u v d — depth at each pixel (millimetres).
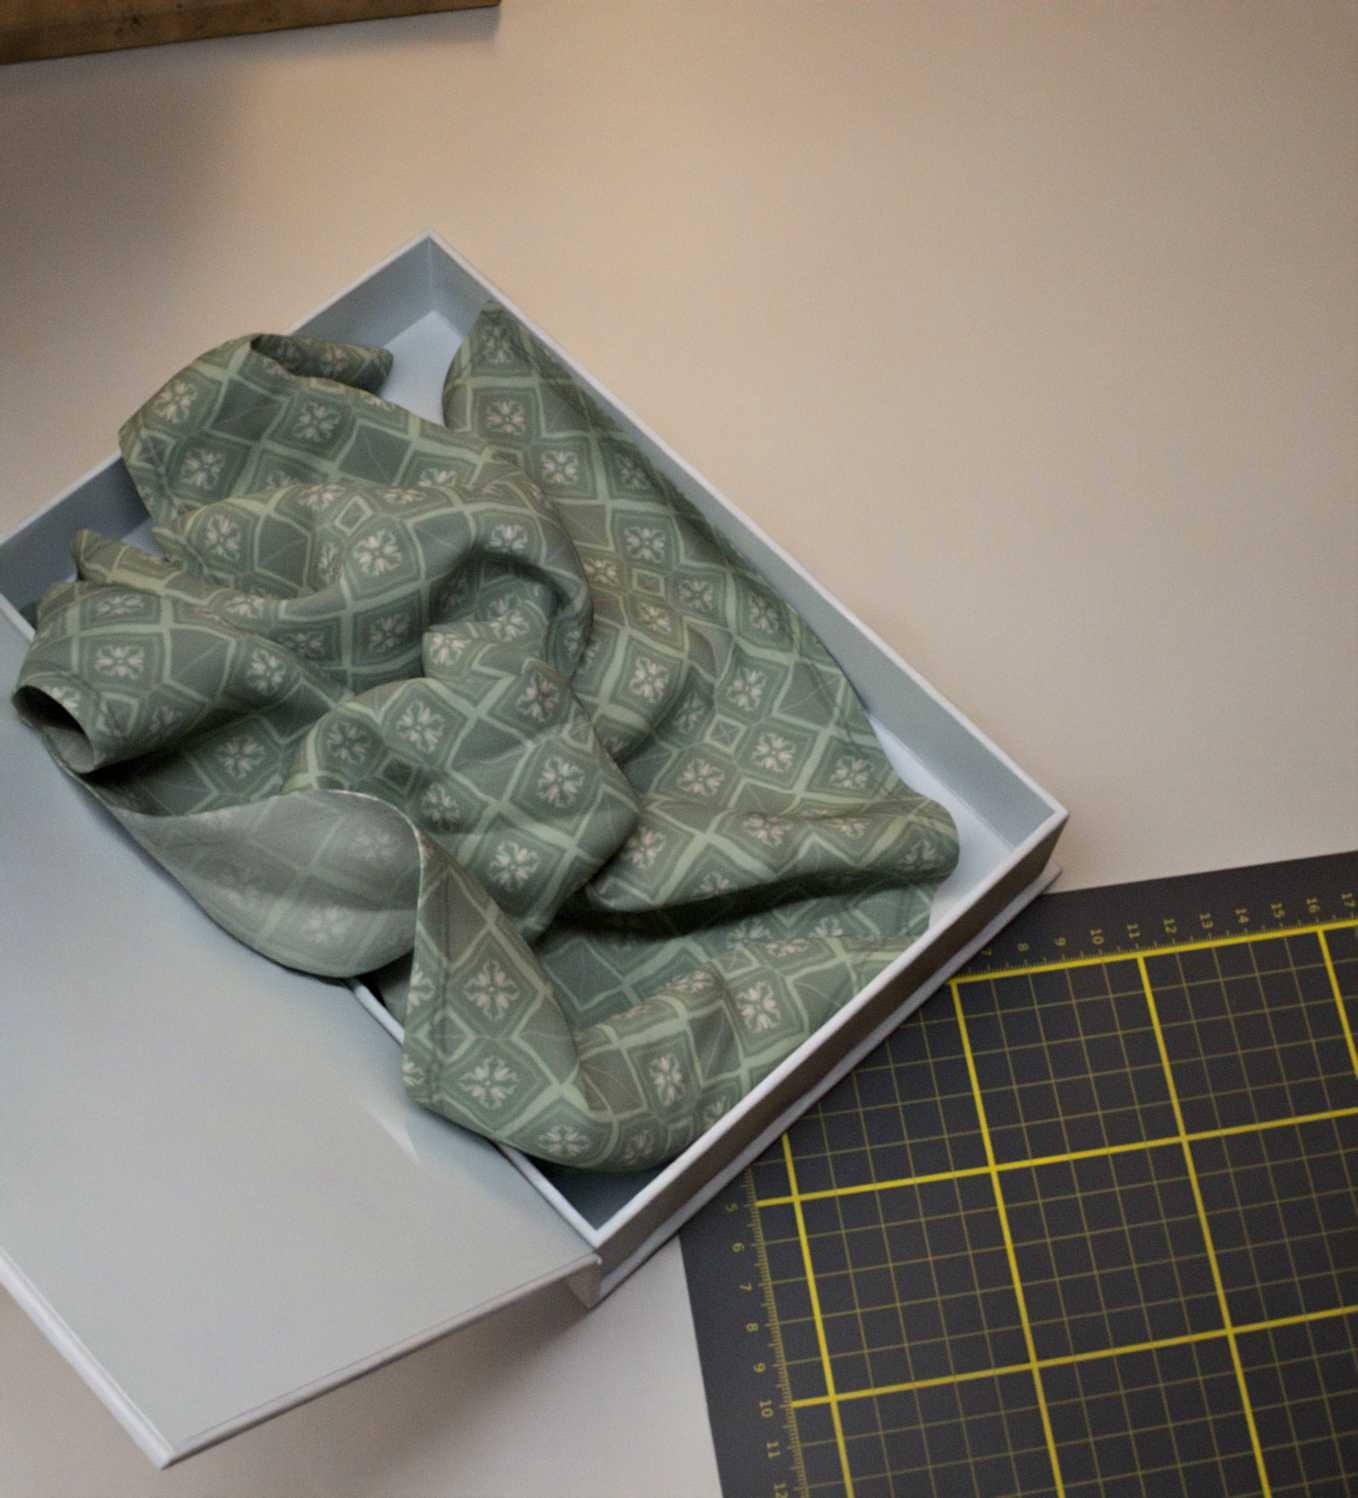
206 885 542
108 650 555
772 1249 596
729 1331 587
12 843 521
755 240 729
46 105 736
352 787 584
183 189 725
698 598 661
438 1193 522
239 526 608
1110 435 706
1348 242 742
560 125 743
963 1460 577
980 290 726
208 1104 490
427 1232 506
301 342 644
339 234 721
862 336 716
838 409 705
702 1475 574
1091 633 678
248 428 626
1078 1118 615
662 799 637
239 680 571
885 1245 598
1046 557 688
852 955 598
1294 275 736
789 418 702
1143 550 690
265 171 730
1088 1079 620
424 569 591
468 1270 504
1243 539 694
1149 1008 629
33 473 680
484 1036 528
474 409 670
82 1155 446
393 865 549
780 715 650
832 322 717
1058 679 671
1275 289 733
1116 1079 620
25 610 635
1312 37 778
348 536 587
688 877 591
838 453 698
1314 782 662
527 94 748
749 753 645
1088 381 714
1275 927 641
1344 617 685
